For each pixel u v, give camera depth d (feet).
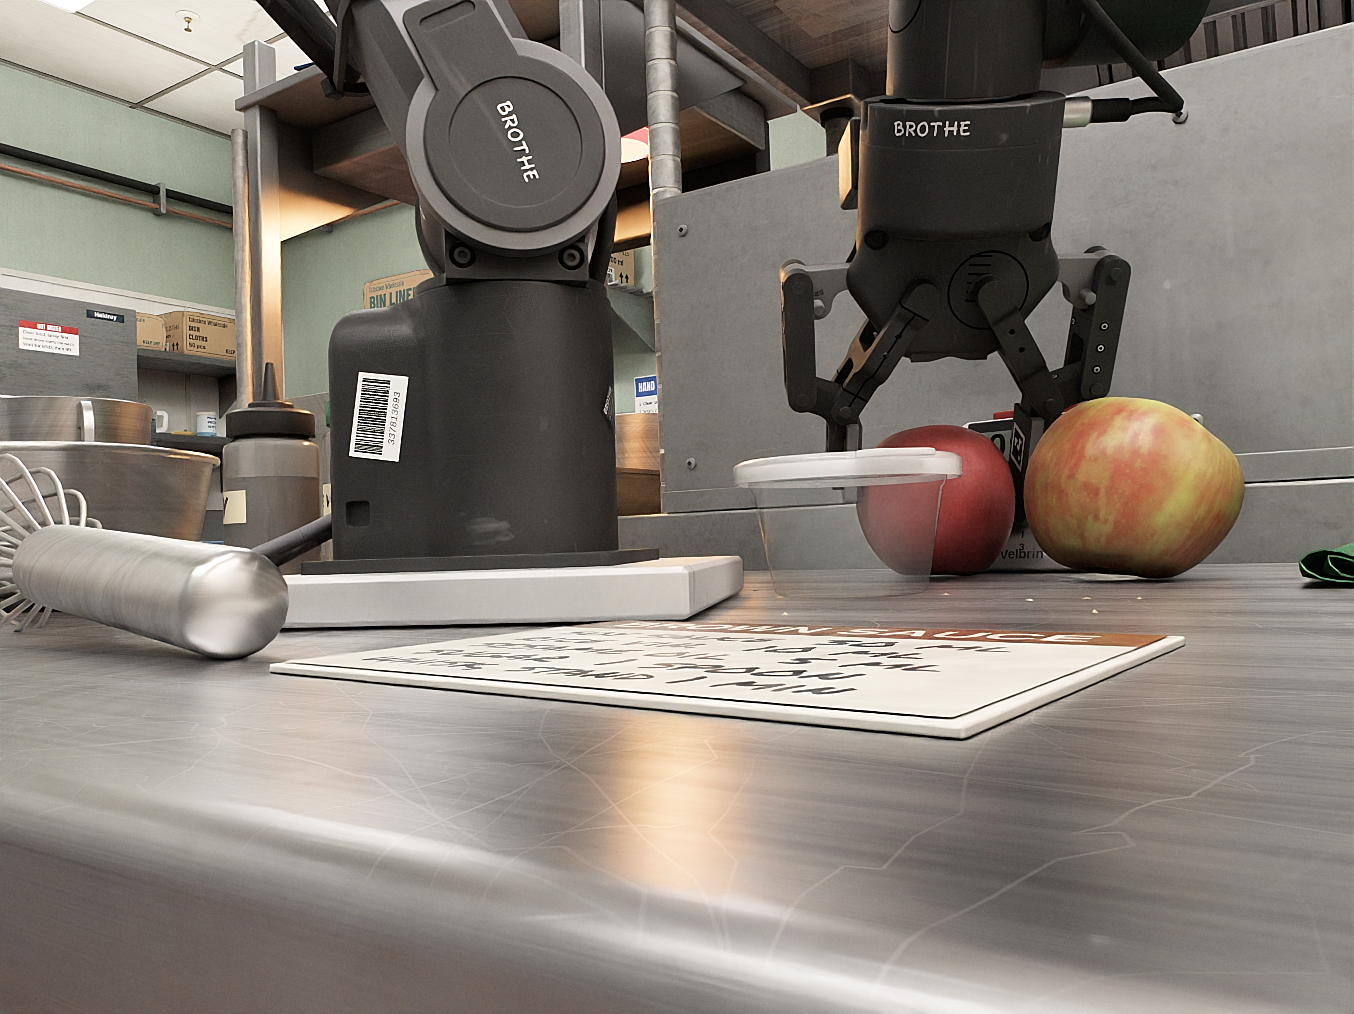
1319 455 1.720
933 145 1.208
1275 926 0.182
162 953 0.286
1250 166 1.782
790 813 0.264
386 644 0.758
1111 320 1.365
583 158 0.990
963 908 0.197
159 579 0.690
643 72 2.974
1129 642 0.550
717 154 3.704
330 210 3.859
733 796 0.282
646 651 0.589
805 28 3.128
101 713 0.473
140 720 0.449
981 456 1.442
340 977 0.246
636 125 2.932
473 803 0.290
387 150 3.560
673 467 2.441
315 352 17.055
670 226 2.451
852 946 0.186
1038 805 0.258
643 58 2.977
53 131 14.548
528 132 0.982
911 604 0.985
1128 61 1.228
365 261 16.387
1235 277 1.794
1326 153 1.722
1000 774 0.291
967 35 1.175
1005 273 1.345
